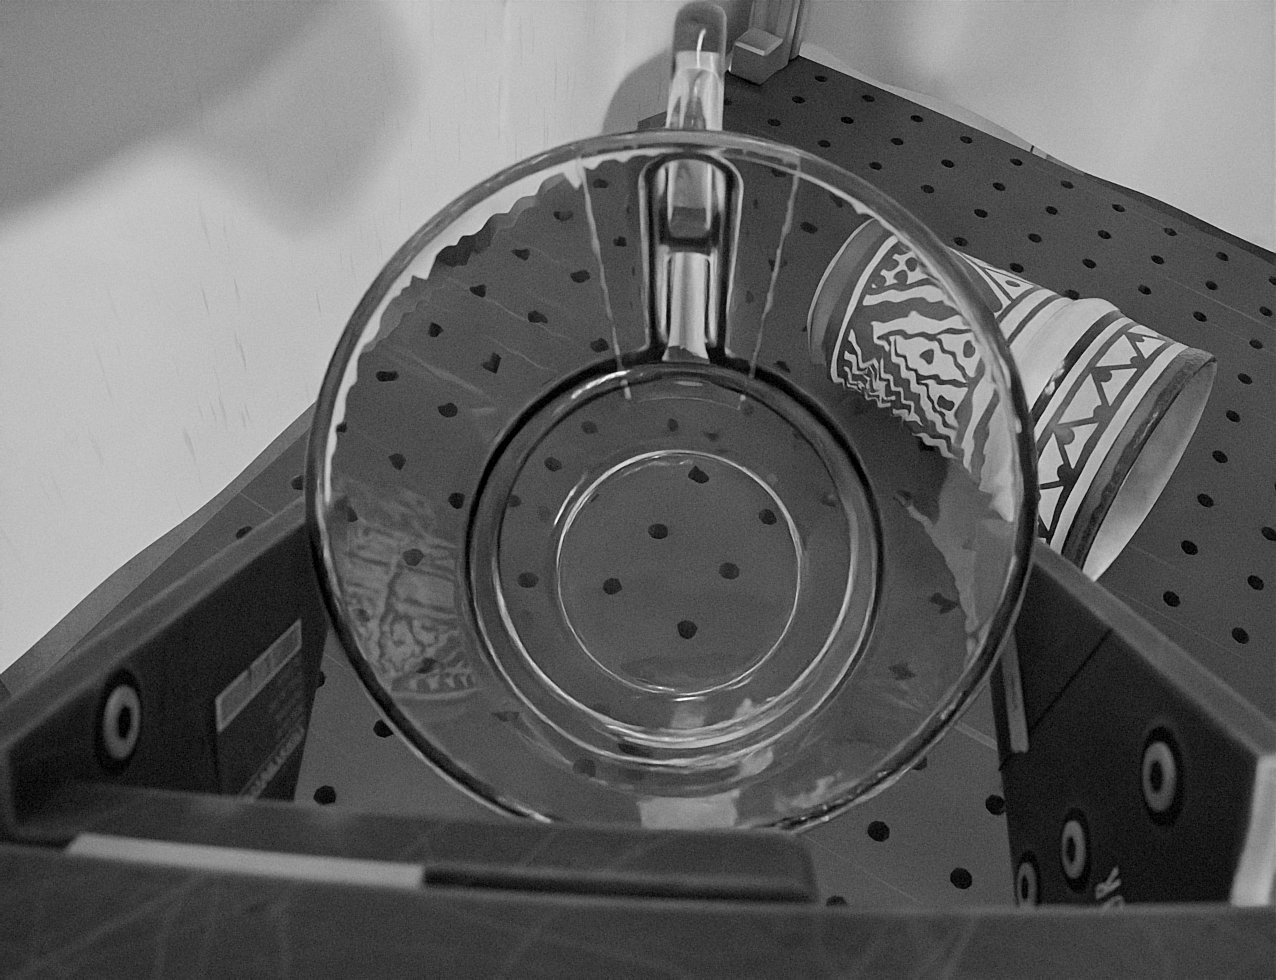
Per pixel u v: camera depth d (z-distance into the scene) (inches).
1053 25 18.66
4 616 11.65
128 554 13.05
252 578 4.49
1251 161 18.15
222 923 2.15
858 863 11.52
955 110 48.78
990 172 19.56
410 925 2.20
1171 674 3.51
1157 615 13.80
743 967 2.10
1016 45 19.39
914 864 11.55
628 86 18.76
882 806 11.95
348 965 2.05
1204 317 17.66
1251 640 13.65
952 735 12.54
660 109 19.72
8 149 8.97
